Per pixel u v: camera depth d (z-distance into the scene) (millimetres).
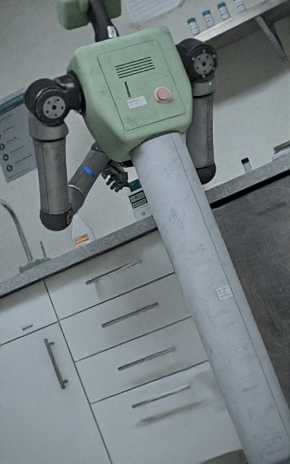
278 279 2802
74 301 3093
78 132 3768
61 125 2614
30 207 3856
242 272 2842
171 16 3612
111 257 3040
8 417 3197
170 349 2928
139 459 3025
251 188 2890
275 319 2808
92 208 3755
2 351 3197
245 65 3511
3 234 3905
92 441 3084
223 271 2515
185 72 2625
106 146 2637
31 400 3162
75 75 2605
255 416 2461
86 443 3092
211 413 2932
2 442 3208
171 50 2622
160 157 2541
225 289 2503
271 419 2459
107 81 2553
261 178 2812
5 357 3194
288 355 2797
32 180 3849
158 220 2565
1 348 3198
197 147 2860
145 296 3001
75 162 3776
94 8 2681
